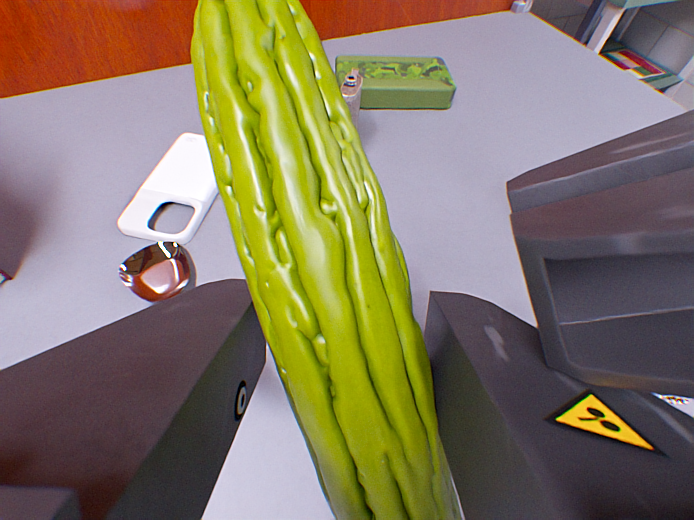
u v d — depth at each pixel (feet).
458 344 0.241
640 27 7.563
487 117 1.747
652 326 0.189
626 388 0.173
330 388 0.259
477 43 2.191
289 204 0.234
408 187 1.428
